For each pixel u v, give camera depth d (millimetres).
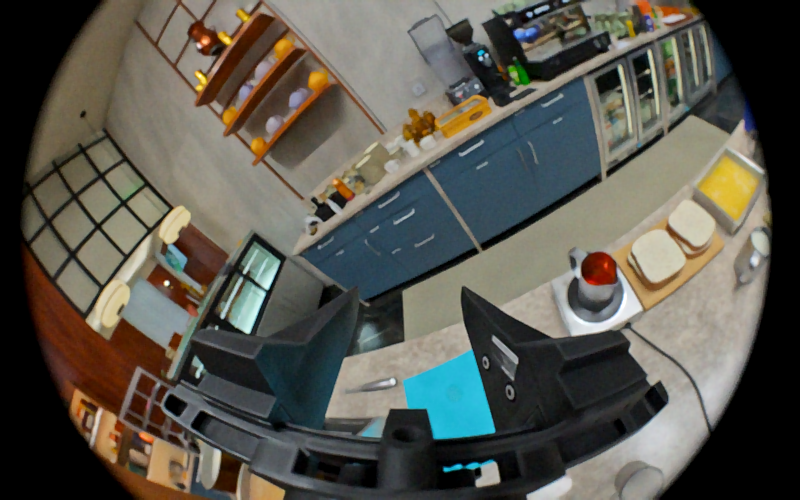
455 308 1639
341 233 1689
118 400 649
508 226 1670
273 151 1865
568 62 901
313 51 1340
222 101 1506
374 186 1573
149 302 3376
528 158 1317
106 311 763
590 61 872
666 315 209
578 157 1283
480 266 1747
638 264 273
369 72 1499
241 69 1362
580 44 809
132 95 1181
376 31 1295
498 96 1213
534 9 755
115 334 2194
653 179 1019
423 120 1665
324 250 1797
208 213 2257
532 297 448
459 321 1541
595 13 918
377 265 1909
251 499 216
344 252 1812
